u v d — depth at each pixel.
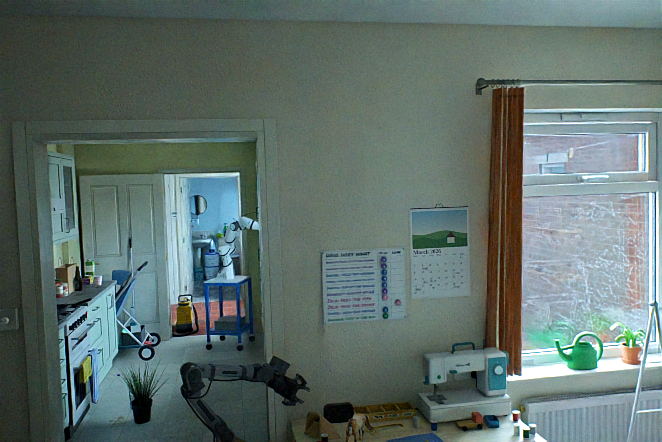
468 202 2.708
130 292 6.710
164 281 6.806
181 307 7.207
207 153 6.904
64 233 5.081
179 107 2.448
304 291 2.587
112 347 5.648
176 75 2.439
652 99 2.858
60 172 5.037
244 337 6.900
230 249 6.464
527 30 2.718
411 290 2.673
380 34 2.590
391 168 2.631
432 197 2.674
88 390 4.637
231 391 5.062
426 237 2.673
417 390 2.709
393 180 2.636
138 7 2.273
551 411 2.733
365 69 2.586
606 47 2.798
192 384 2.040
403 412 2.559
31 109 2.342
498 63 2.700
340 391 2.641
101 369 5.154
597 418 2.784
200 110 2.464
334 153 2.580
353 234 2.615
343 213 2.601
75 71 2.366
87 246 6.560
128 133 2.401
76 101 2.372
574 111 2.893
